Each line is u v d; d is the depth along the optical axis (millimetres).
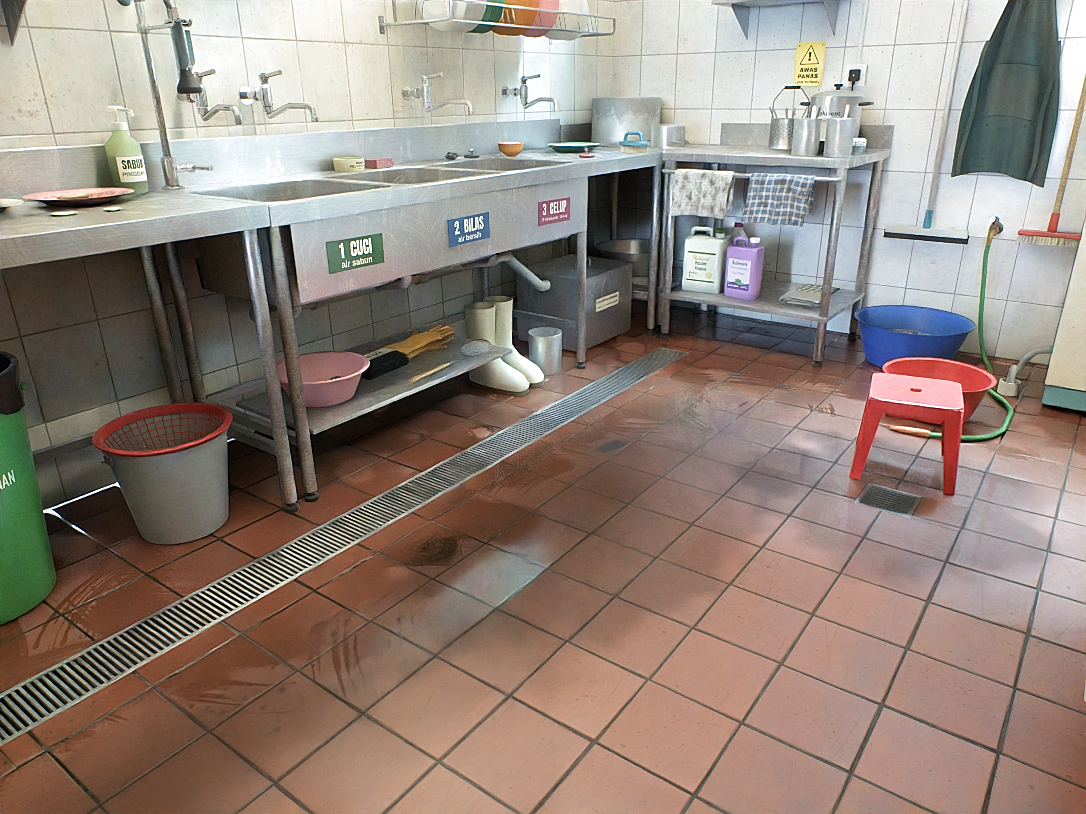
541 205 2787
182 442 2201
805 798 1294
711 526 2105
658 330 3817
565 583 1868
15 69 1938
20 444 1707
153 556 1998
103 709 1501
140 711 1495
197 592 1850
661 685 1547
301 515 2184
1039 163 3041
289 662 1620
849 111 3182
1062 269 3143
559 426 2742
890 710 1476
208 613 1778
